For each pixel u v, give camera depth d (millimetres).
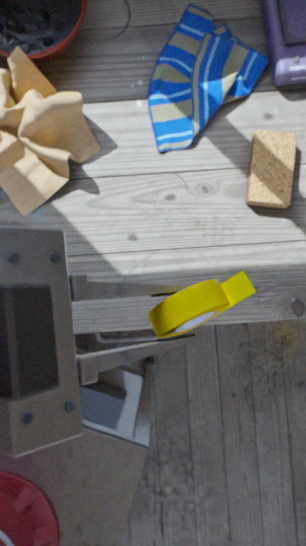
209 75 630
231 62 641
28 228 241
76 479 668
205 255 630
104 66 646
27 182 635
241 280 365
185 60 636
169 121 639
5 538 581
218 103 620
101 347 1493
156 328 337
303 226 631
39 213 636
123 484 667
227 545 1454
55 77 646
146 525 1461
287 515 1458
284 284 626
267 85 642
